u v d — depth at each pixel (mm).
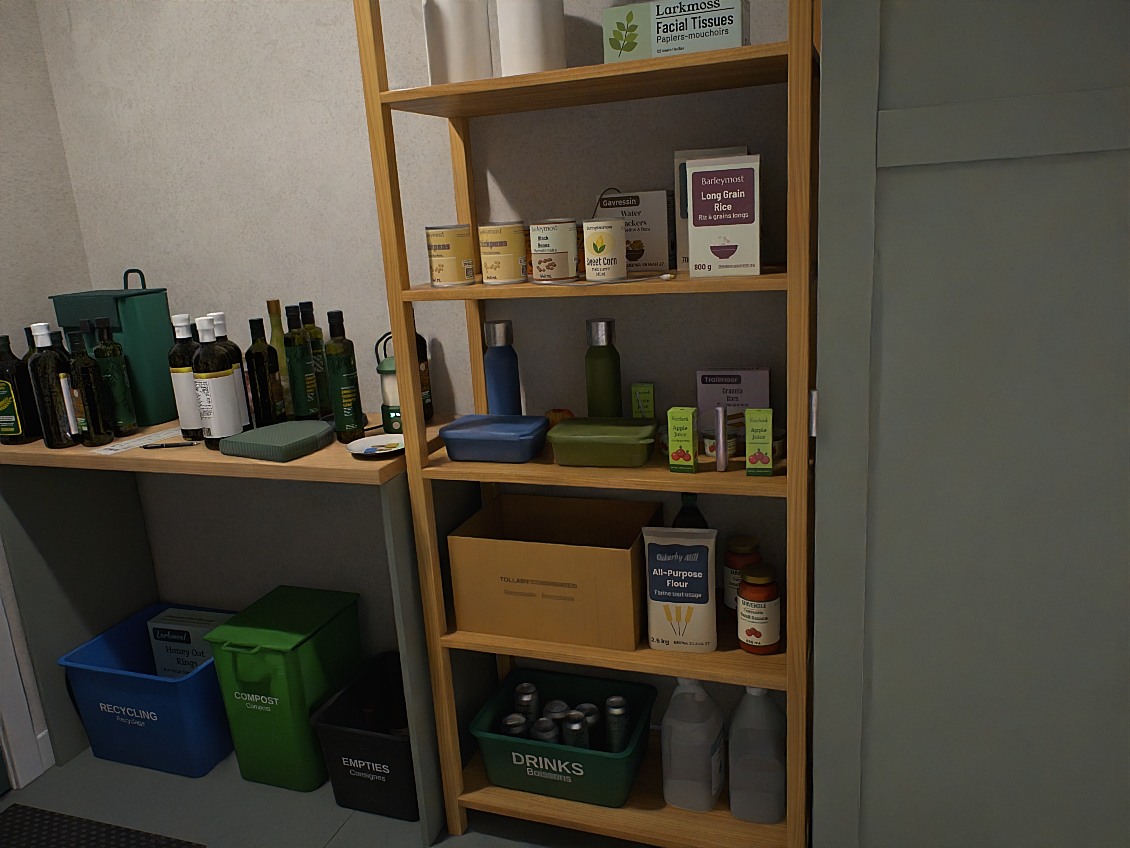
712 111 1732
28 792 2221
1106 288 1134
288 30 2005
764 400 1741
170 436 2067
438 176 1971
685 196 1648
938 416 1246
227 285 2252
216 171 2173
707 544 1653
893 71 1153
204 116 2143
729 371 1748
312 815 2059
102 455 1938
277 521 2402
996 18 1099
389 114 1589
